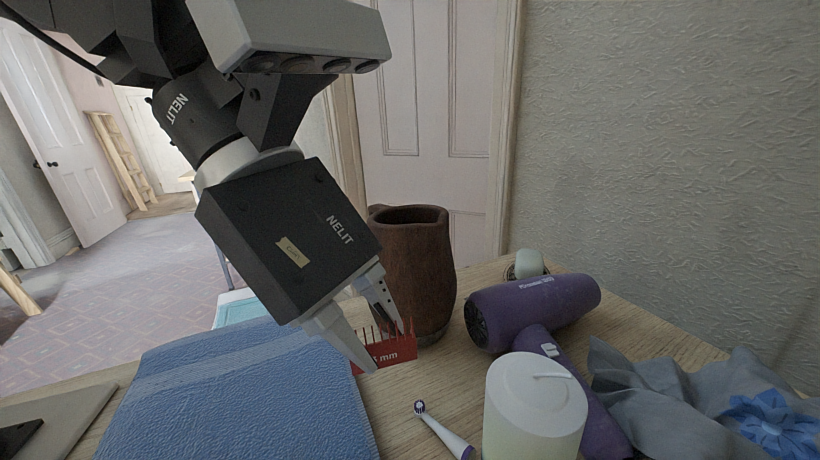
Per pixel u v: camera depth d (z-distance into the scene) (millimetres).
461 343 401
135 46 152
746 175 518
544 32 660
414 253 337
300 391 318
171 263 2478
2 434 280
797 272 512
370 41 150
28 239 2437
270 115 154
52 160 2637
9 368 1465
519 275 510
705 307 615
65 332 1704
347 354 194
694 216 582
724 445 219
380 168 1391
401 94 1228
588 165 682
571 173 712
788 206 496
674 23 521
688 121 547
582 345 389
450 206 1304
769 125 484
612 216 680
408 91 1210
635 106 592
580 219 730
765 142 492
